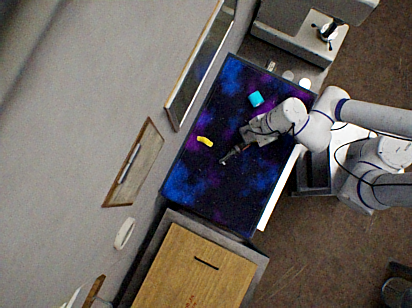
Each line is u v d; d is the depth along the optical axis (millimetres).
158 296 1589
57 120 424
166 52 718
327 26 1807
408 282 2325
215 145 1571
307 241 2506
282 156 1565
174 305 1585
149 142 932
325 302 2460
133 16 491
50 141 431
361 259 2491
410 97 2619
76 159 534
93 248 902
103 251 1039
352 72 2641
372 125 1195
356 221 2520
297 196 2451
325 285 2472
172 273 1600
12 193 402
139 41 554
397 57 2653
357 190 1413
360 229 2514
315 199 2538
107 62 480
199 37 926
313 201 2537
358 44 2665
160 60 705
